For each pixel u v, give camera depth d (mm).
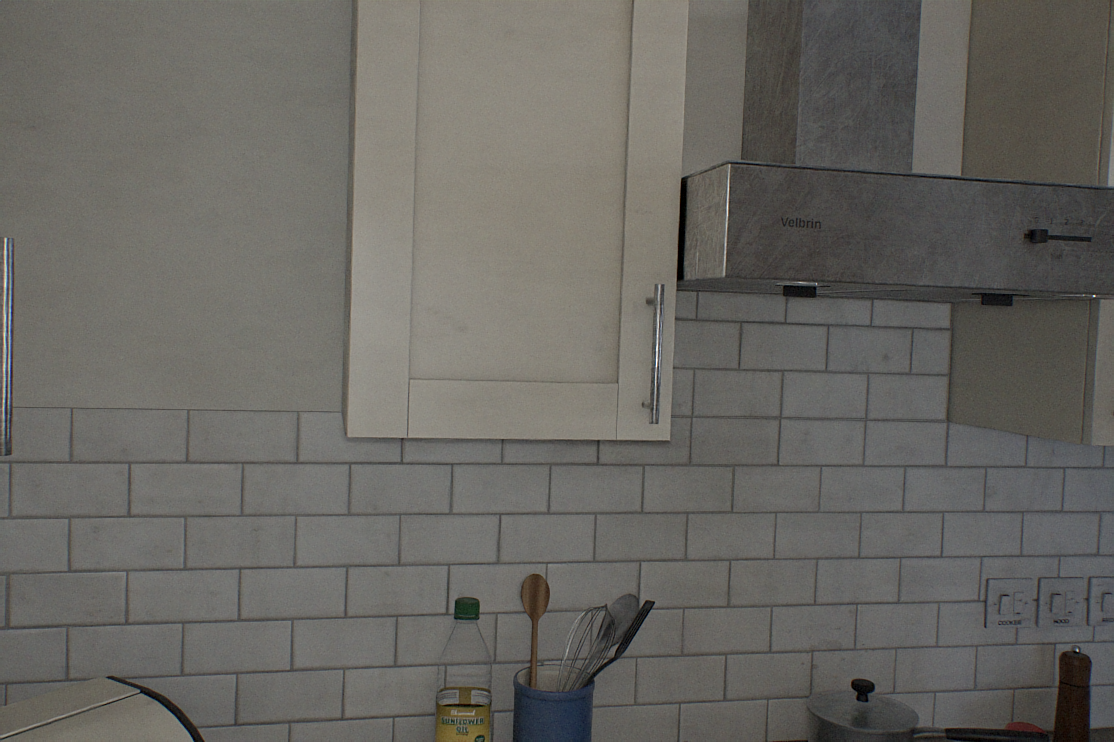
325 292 1499
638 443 1611
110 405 1444
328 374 1506
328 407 1508
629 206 1250
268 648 1504
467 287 1220
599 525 1604
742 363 1642
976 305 1660
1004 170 1602
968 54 1701
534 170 1230
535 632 1549
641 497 1619
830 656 1703
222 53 1451
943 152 1704
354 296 1184
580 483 1594
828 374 1676
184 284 1456
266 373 1487
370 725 1543
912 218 1178
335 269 1500
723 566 1653
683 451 1628
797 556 1681
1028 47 1556
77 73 1412
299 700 1518
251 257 1474
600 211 1250
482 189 1217
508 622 1581
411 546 1541
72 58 1410
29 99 1401
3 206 1401
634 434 1266
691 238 1233
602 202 1250
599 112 1243
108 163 1426
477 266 1221
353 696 1535
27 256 1411
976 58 1680
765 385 1653
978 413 1648
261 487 1490
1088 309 1420
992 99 1636
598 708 1621
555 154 1234
